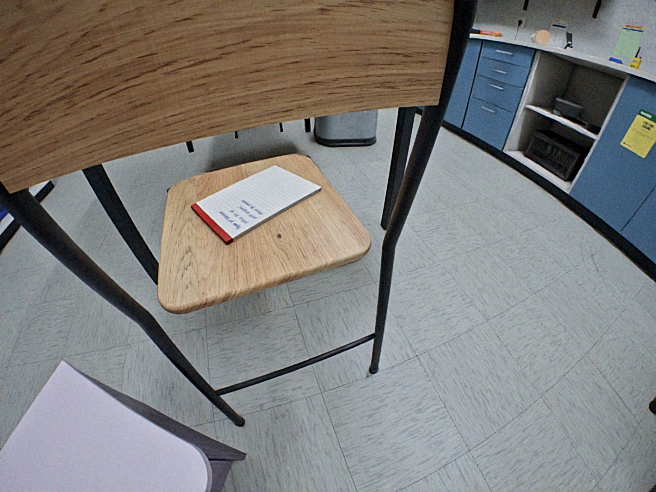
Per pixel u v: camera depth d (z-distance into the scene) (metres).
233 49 0.106
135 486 0.220
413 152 0.250
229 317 0.778
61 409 0.270
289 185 0.484
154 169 1.594
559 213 1.253
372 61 0.144
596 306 0.770
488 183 1.458
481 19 1.836
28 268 0.877
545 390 0.573
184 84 0.108
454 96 1.939
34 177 0.102
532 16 1.390
